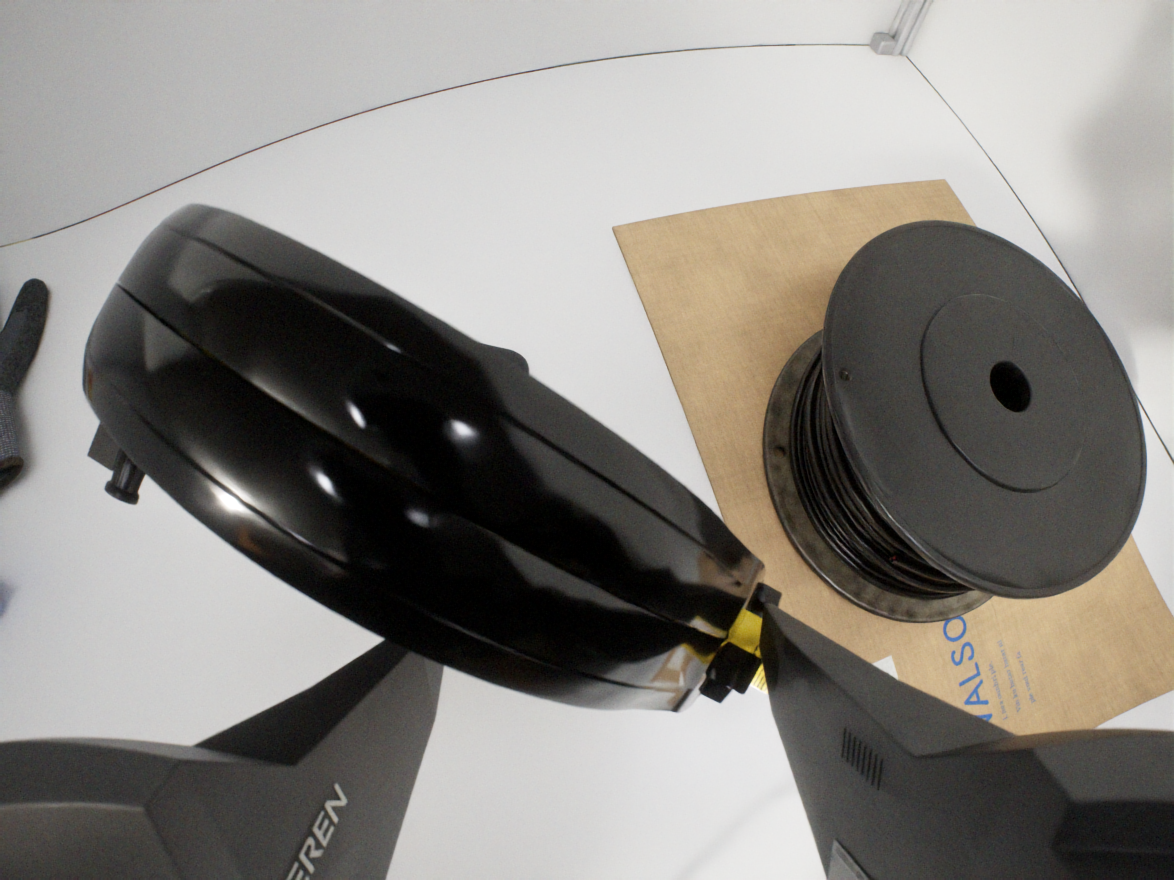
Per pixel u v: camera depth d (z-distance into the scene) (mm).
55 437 360
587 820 294
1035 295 279
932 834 58
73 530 338
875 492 240
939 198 437
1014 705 308
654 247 408
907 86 495
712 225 416
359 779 81
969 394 254
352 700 83
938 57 474
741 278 401
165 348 59
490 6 402
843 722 83
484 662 66
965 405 252
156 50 335
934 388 255
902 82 496
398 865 282
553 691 73
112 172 403
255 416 57
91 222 430
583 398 374
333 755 75
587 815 295
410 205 424
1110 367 266
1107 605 327
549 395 67
